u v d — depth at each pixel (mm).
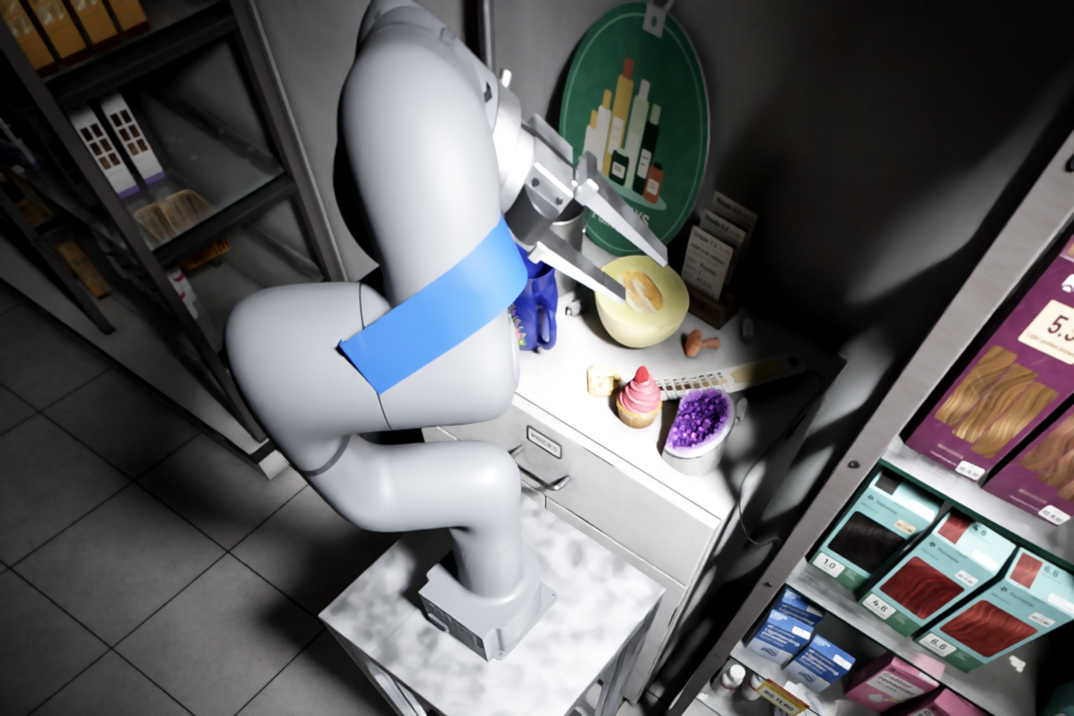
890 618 738
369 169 269
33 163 1284
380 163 266
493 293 307
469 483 521
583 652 768
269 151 1393
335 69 1130
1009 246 377
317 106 1221
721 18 738
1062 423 461
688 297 846
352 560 1708
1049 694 724
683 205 868
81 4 999
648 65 794
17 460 1753
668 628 1097
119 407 1846
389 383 329
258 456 1686
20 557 1644
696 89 781
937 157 711
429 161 265
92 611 1601
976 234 740
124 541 1683
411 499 519
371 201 277
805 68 723
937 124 692
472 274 297
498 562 629
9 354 1886
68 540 1672
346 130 267
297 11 1093
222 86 1333
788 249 875
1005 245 378
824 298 896
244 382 325
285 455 385
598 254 968
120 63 1051
